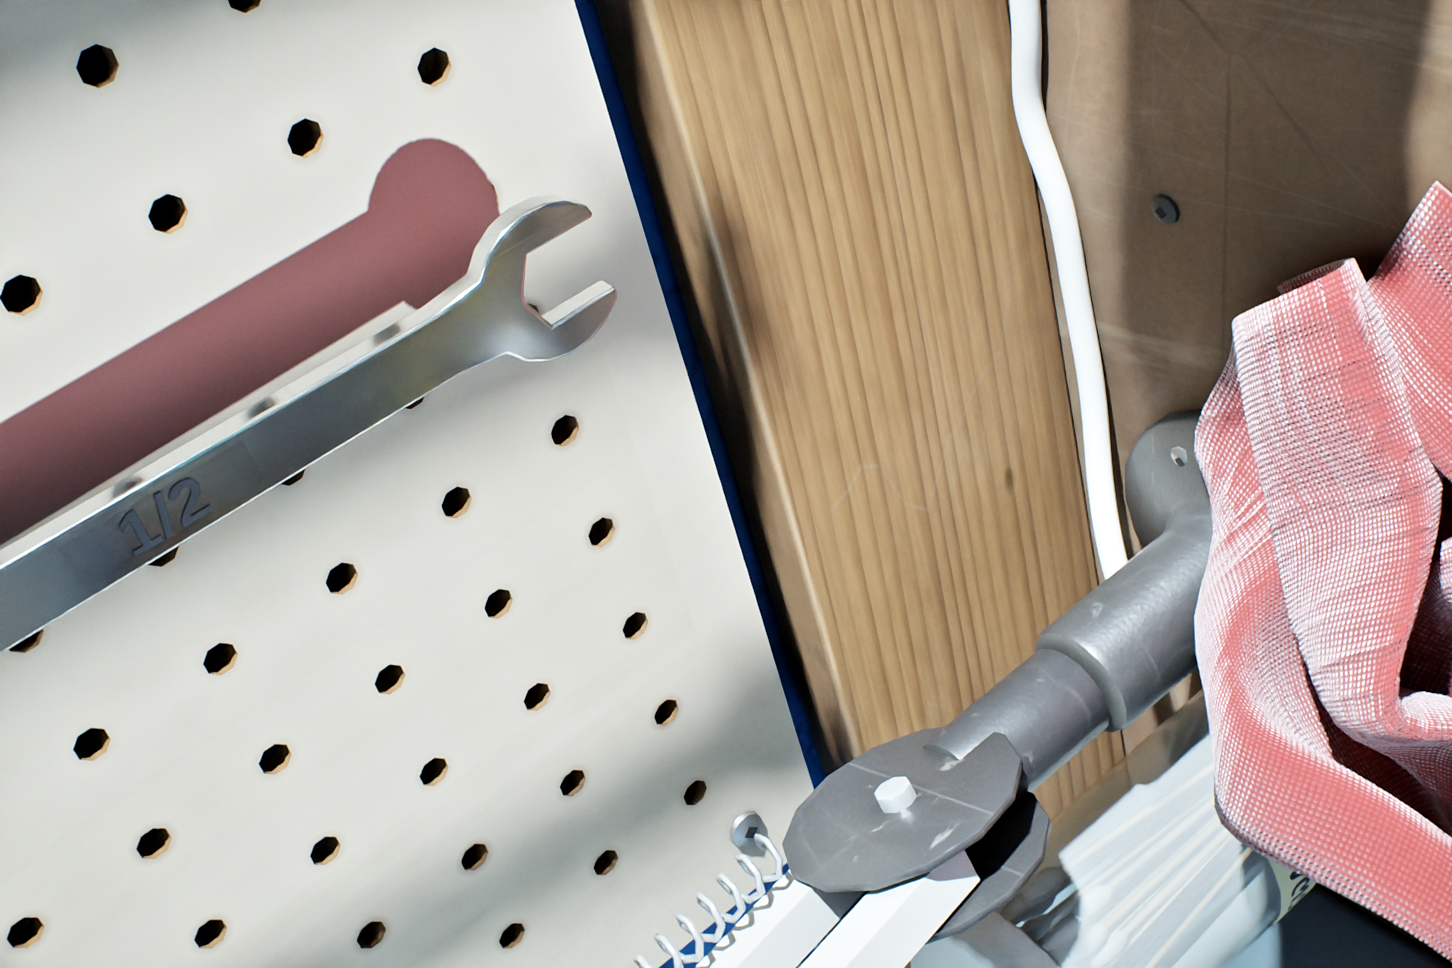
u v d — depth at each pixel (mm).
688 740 412
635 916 422
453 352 294
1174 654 402
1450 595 348
